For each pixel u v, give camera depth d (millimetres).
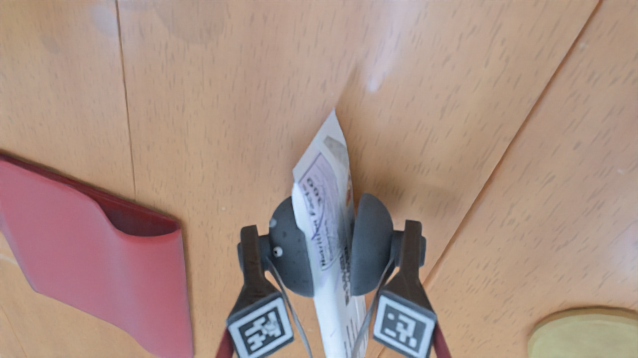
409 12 137
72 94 208
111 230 233
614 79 130
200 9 160
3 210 282
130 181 233
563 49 130
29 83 213
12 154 253
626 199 151
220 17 159
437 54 142
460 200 173
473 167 162
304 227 148
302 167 140
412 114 158
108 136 217
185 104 189
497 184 163
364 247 148
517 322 202
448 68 144
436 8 134
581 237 165
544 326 191
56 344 415
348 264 176
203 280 267
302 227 149
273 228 158
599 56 128
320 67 158
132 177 231
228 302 273
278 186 200
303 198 140
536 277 183
